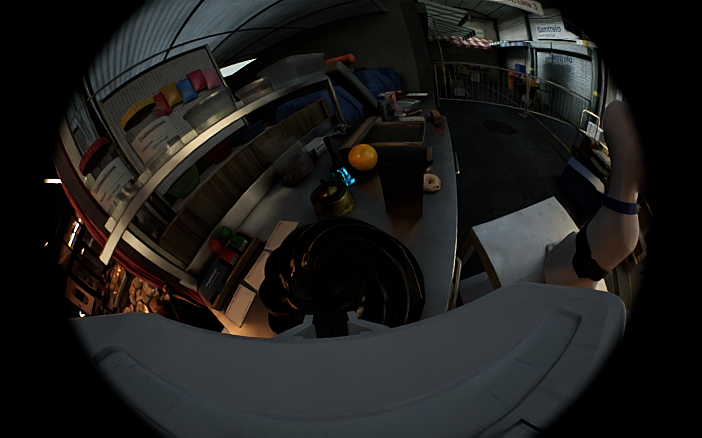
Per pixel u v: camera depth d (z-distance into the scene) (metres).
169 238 0.307
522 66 2.484
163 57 0.567
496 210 1.116
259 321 0.247
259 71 3.452
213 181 0.421
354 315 0.087
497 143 1.692
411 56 2.306
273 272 0.224
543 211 0.283
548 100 2.267
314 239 0.232
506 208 1.090
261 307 0.267
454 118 2.451
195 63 0.650
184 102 0.736
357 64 2.836
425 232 0.289
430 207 0.322
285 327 0.170
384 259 0.195
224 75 3.195
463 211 1.221
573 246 0.131
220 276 0.303
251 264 0.344
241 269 0.334
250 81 3.797
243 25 0.994
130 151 0.478
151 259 0.199
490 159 1.526
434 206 0.321
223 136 1.182
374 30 2.027
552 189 0.980
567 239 0.156
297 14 1.286
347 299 0.170
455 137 1.993
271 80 3.677
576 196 0.730
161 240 0.284
